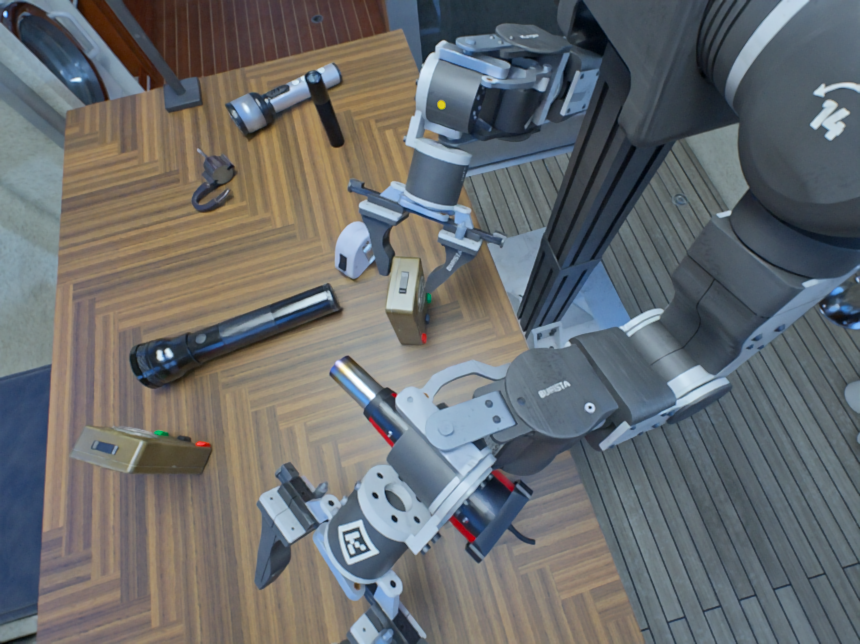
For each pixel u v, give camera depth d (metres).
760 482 1.184
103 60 1.609
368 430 0.506
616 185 0.409
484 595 0.439
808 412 1.249
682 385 0.319
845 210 0.174
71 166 0.680
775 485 1.180
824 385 1.276
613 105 0.345
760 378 1.291
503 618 0.430
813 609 1.071
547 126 1.521
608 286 0.914
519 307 0.842
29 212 1.290
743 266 0.238
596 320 0.887
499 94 0.401
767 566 1.109
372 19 1.985
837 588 1.085
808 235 0.209
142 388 0.537
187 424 0.517
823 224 0.185
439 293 0.569
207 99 0.724
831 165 0.173
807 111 0.177
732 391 1.280
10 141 1.115
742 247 0.236
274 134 0.688
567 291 0.657
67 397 0.536
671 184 1.570
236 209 0.635
